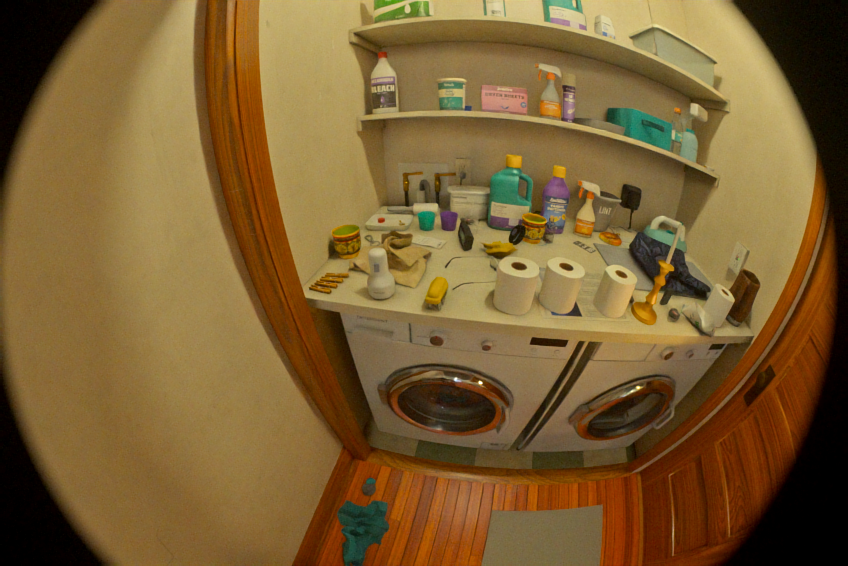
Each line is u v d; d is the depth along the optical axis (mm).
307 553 599
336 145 777
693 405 598
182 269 336
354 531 757
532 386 767
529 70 805
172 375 307
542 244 870
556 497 843
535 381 750
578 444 967
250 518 411
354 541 700
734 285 406
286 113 518
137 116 177
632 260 752
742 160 344
